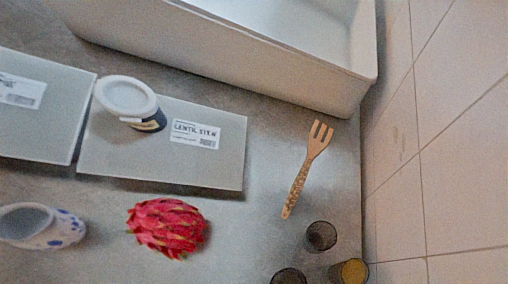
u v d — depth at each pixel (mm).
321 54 613
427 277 340
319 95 519
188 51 407
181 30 370
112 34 375
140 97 338
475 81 273
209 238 420
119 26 362
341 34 660
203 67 441
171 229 332
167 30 369
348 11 643
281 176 504
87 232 347
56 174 343
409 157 409
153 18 351
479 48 270
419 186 373
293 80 475
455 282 286
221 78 468
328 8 634
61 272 328
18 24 353
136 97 336
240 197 457
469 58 285
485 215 249
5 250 308
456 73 305
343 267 411
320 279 503
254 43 393
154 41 388
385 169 503
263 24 548
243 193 461
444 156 319
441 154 325
